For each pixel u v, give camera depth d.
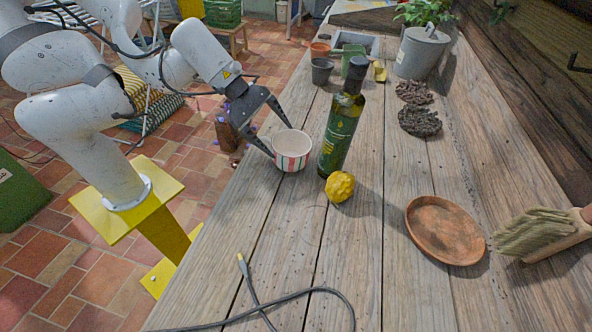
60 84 0.447
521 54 0.580
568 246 0.328
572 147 0.404
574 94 0.423
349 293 0.397
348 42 1.291
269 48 3.226
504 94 0.605
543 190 0.399
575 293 0.318
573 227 0.309
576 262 0.325
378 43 1.172
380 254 0.445
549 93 0.474
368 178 0.572
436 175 0.590
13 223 1.311
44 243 1.292
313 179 0.561
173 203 1.501
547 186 0.393
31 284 1.155
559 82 0.458
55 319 1.065
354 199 0.528
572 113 0.418
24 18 0.425
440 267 0.434
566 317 0.321
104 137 0.512
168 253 0.847
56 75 0.429
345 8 1.772
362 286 0.405
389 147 0.653
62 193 1.513
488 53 0.722
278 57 3.045
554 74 0.474
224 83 0.448
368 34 1.253
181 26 0.405
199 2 2.152
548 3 0.493
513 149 0.485
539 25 0.498
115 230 0.566
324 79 0.836
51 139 0.412
